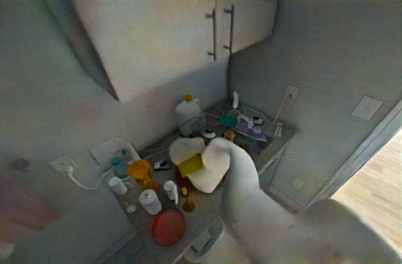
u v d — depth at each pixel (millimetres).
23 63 565
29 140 677
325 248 179
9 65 547
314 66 886
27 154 695
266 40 994
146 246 704
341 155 1030
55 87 653
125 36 455
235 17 691
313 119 1039
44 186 801
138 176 710
